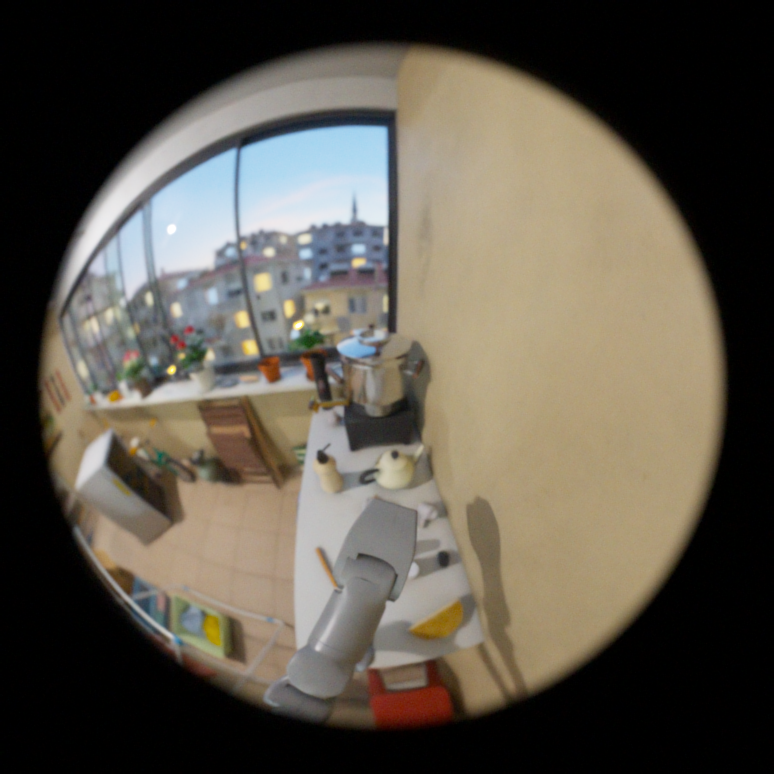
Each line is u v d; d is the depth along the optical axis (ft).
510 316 0.711
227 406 3.355
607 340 0.297
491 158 0.421
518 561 0.566
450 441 1.465
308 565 1.122
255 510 3.626
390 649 0.542
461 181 0.710
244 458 3.560
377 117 1.089
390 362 1.622
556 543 0.398
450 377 1.402
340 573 0.505
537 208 0.376
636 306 0.180
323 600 0.880
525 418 0.680
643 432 0.185
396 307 2.995
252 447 3.739
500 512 0.795
